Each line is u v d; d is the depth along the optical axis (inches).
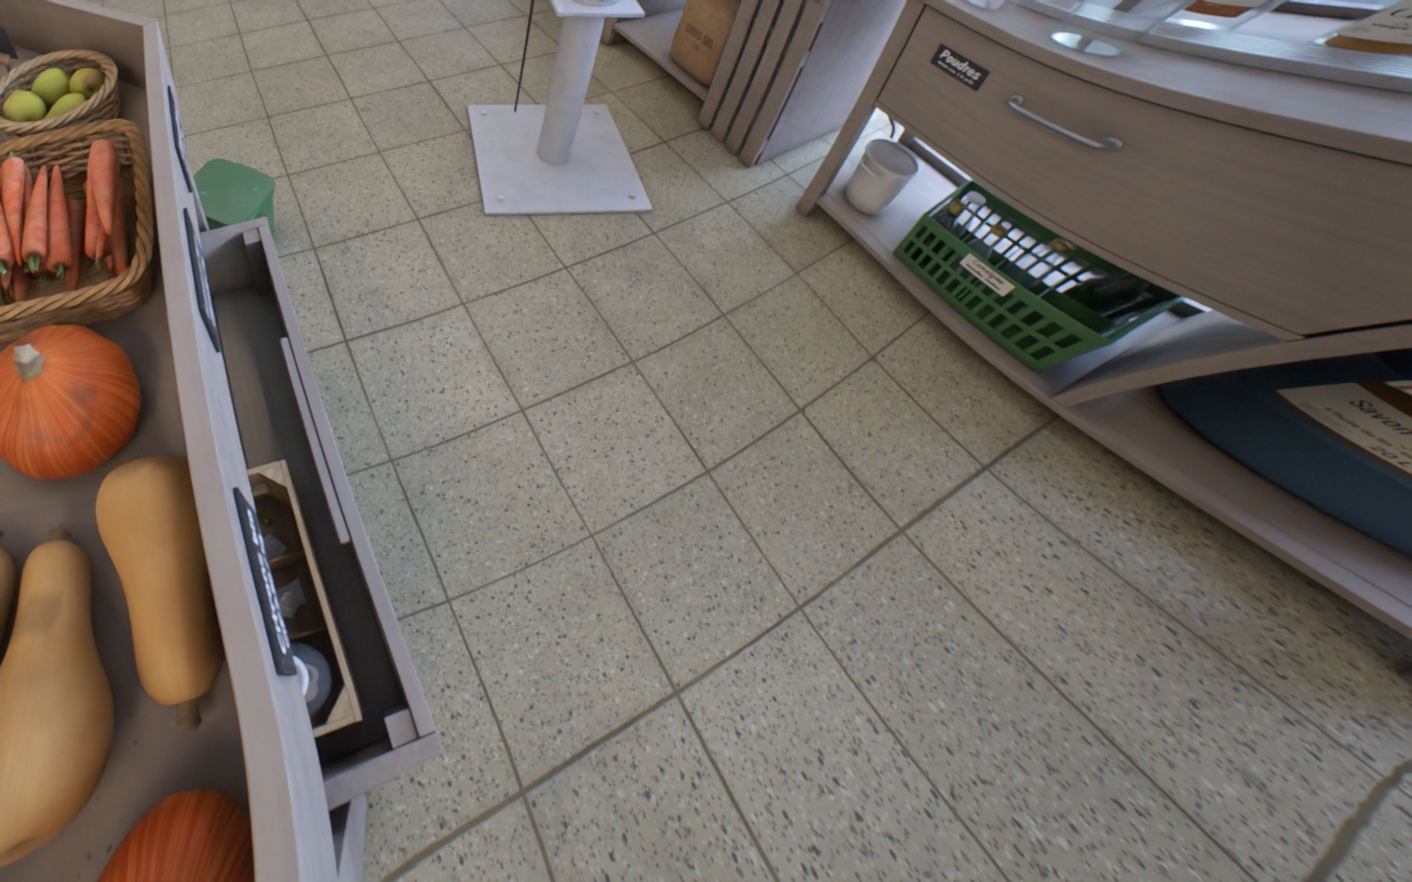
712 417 43.51
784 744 26.33
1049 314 37.16
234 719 12.29
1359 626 31.06
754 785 25.34
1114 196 32.04
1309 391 32.01
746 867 23.71
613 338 50.95
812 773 25.62
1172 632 30.04
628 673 29.37
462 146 73.40
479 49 91.04
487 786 25.76
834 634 29.62
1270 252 28.18
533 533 37.93
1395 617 29.29
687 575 33.72
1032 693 27.89
